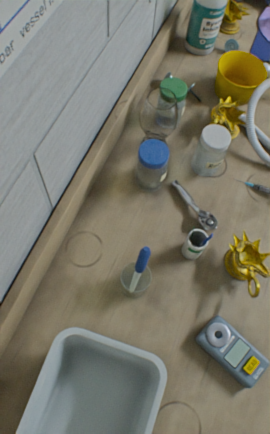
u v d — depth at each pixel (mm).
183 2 828
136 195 695
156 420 546
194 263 650
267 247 672
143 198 694
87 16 436
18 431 441
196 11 759
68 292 614
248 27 913
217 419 552
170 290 628
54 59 403
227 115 747
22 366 563
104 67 566
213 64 848
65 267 631
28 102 388
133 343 589
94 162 644
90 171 642
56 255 638
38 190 513
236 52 776
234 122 731
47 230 581
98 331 593
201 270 646
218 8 739
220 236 674
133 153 732
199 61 848
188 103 794
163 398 559
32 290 589
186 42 848
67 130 526
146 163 614
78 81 492
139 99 782
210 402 561
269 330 612
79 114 546
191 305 620
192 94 805
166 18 814
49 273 625
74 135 562
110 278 629
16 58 333
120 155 728
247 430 548
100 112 638
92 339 493
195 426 546
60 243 639
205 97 805
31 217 527
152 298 620
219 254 660
